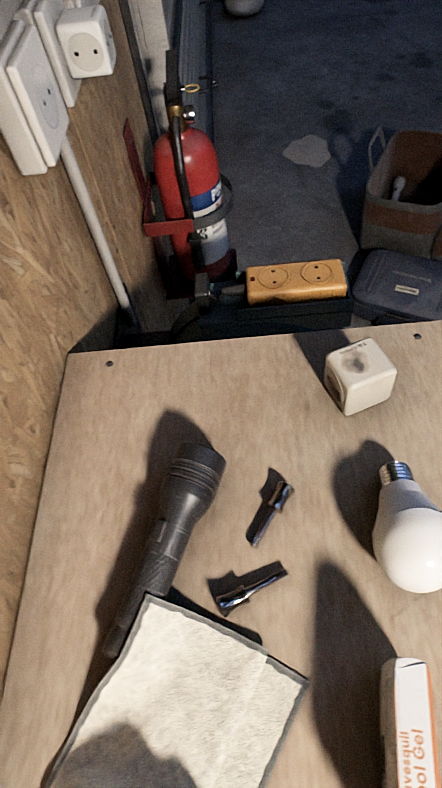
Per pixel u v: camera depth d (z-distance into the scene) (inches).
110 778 12.36
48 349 19.23
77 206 23.84
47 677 14.00
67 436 18.58
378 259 65.35
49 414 18.82
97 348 25.13
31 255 18.40
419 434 17.28
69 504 16.99
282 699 13.09
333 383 17.63
